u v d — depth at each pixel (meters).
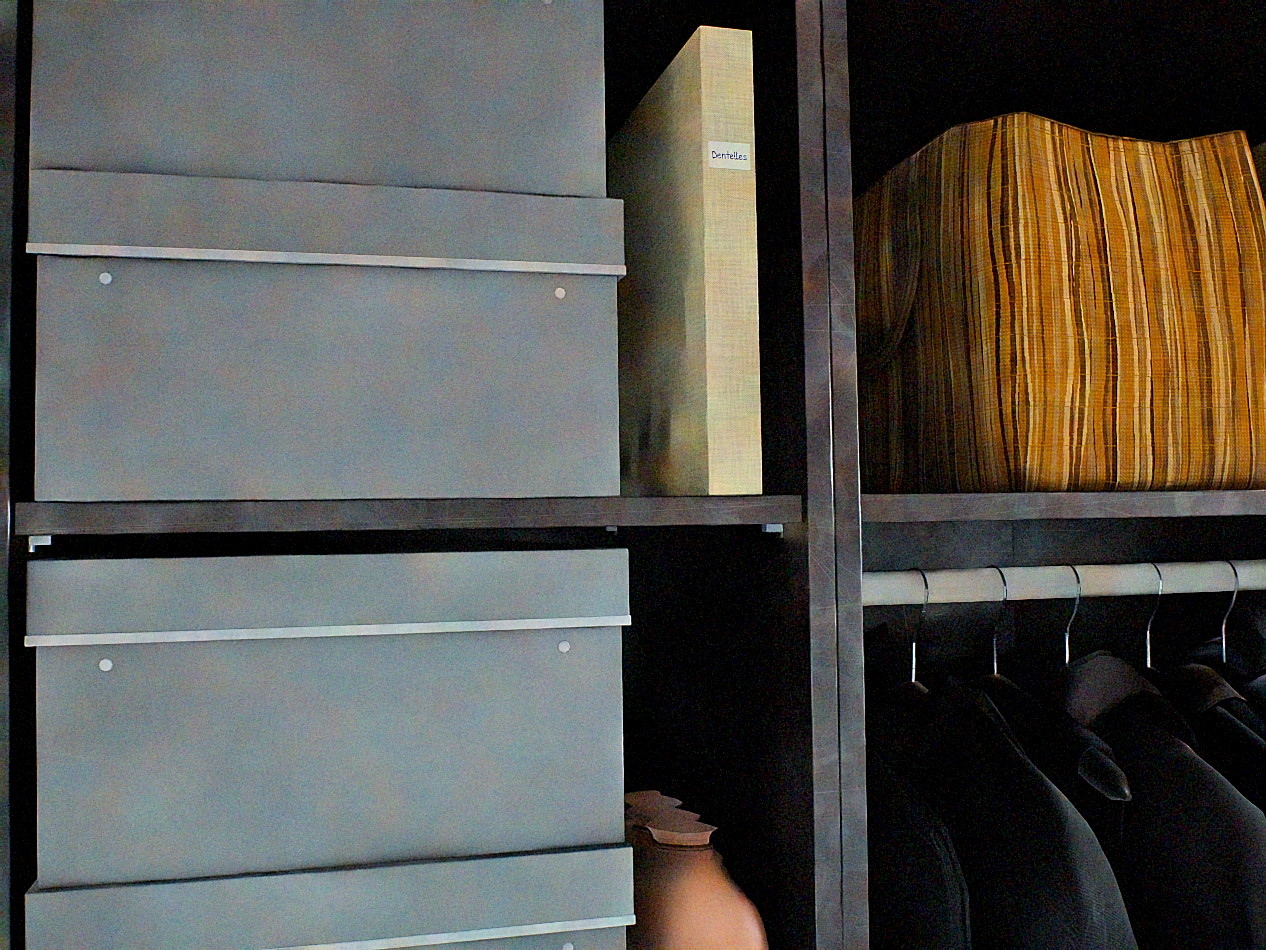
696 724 0.969
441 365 0.683
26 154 0.664
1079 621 1.446
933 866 0.806
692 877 0.736
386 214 0.674
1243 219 0.873
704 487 0.746
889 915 0.852
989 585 1.080
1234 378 0.857
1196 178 0.876
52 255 0.631
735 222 0.751
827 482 0.749
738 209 0.752
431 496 0.678
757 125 0.827
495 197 0.691
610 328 0.710
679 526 1.013
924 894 0.812
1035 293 0.819
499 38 0.701
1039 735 0.988
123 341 0.638
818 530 0.746
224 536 1.198
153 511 0.653
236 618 0.646
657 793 0.870
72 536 0.789
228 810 0.644
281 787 0.652
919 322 0.945
